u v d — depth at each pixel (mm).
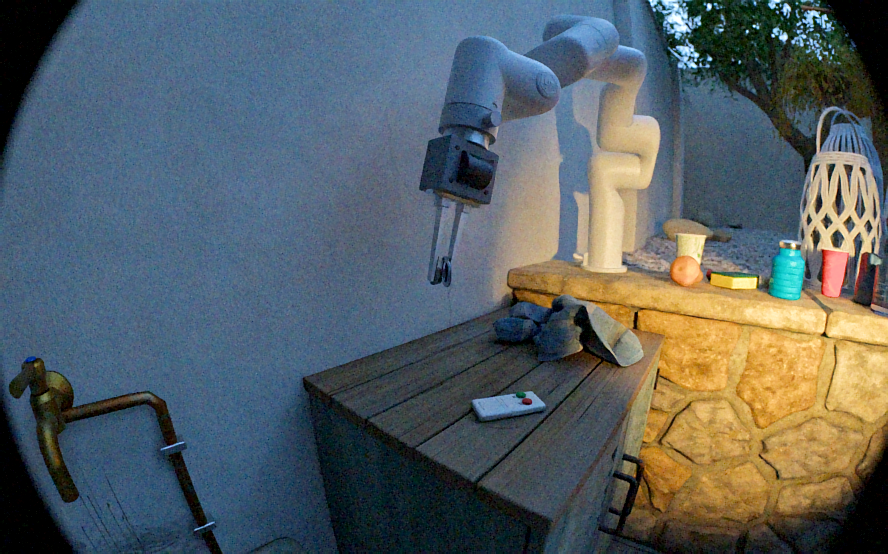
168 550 337
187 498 353
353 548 523
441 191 421
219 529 404
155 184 326
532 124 946
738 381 612
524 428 384
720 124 4150
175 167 341
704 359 650
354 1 479
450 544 348
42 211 227
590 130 1310
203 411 393
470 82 399
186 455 374
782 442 535
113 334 304
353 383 489
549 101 444
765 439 565
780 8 1481
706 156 4373
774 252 1704
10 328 202
